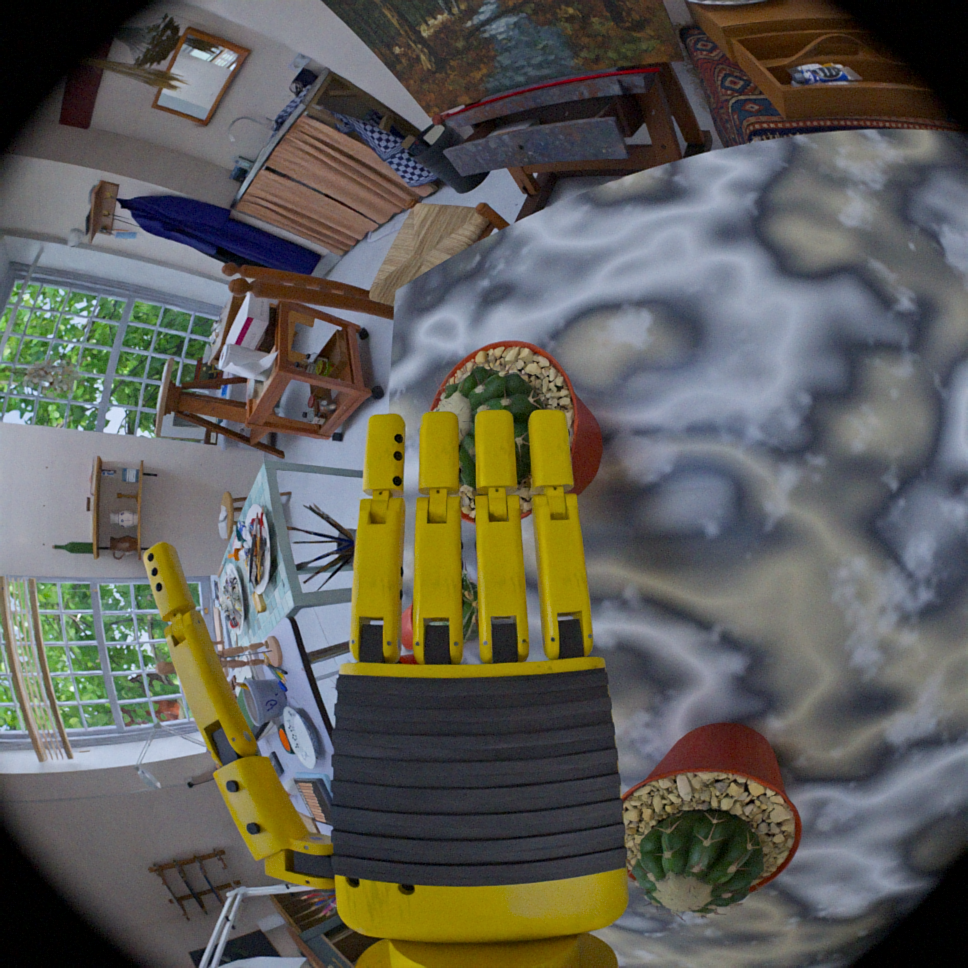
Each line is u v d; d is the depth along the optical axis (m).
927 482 0.113
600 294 0.245
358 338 1.958
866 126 0.185
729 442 0.191
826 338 0.152
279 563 0.815
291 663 0.687
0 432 0.880
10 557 0.915
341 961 0.768
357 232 1.997
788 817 0.090
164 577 0.102
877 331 0.130
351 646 0.103
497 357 0.212
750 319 0.182
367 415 1.822
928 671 0.098
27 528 1.042
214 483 2.169
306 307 1.565
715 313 0.195
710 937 0.124
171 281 1.930
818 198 0.140
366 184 1.526
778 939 0.087
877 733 0.111
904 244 0.105
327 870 0.060
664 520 0.214
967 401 0.092
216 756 0.077
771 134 0.298
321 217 1.781
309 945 0.823
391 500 0.126
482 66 0.621
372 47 0.600
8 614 0.882
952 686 0.083
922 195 0.083
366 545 0.117
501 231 0.306
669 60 0.402
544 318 0.273
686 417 0.208
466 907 0.053
